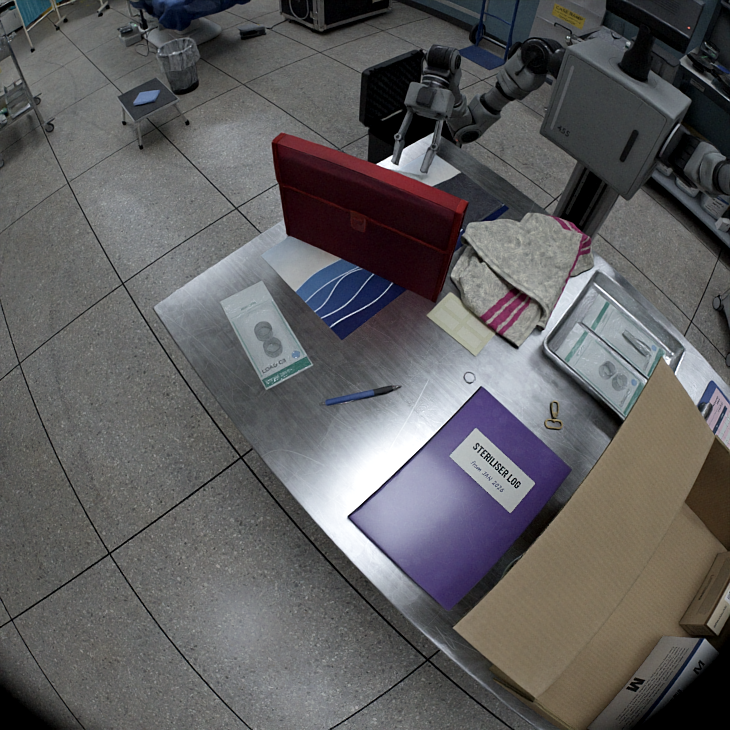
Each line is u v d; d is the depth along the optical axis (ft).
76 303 6.216
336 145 7.850
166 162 7.753
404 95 7.137
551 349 2.558
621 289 2.649
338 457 2.269
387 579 1.942
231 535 4.645
